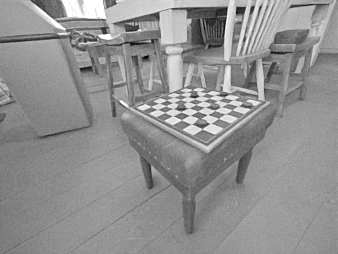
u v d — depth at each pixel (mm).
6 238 580
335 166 731
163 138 386
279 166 754
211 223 562
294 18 2093
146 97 983
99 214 624
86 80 2554
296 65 2011
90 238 555
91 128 1216
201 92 596
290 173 716
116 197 683
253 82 1196
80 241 548
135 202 656
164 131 412
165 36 736
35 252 533
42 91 1012
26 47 889
